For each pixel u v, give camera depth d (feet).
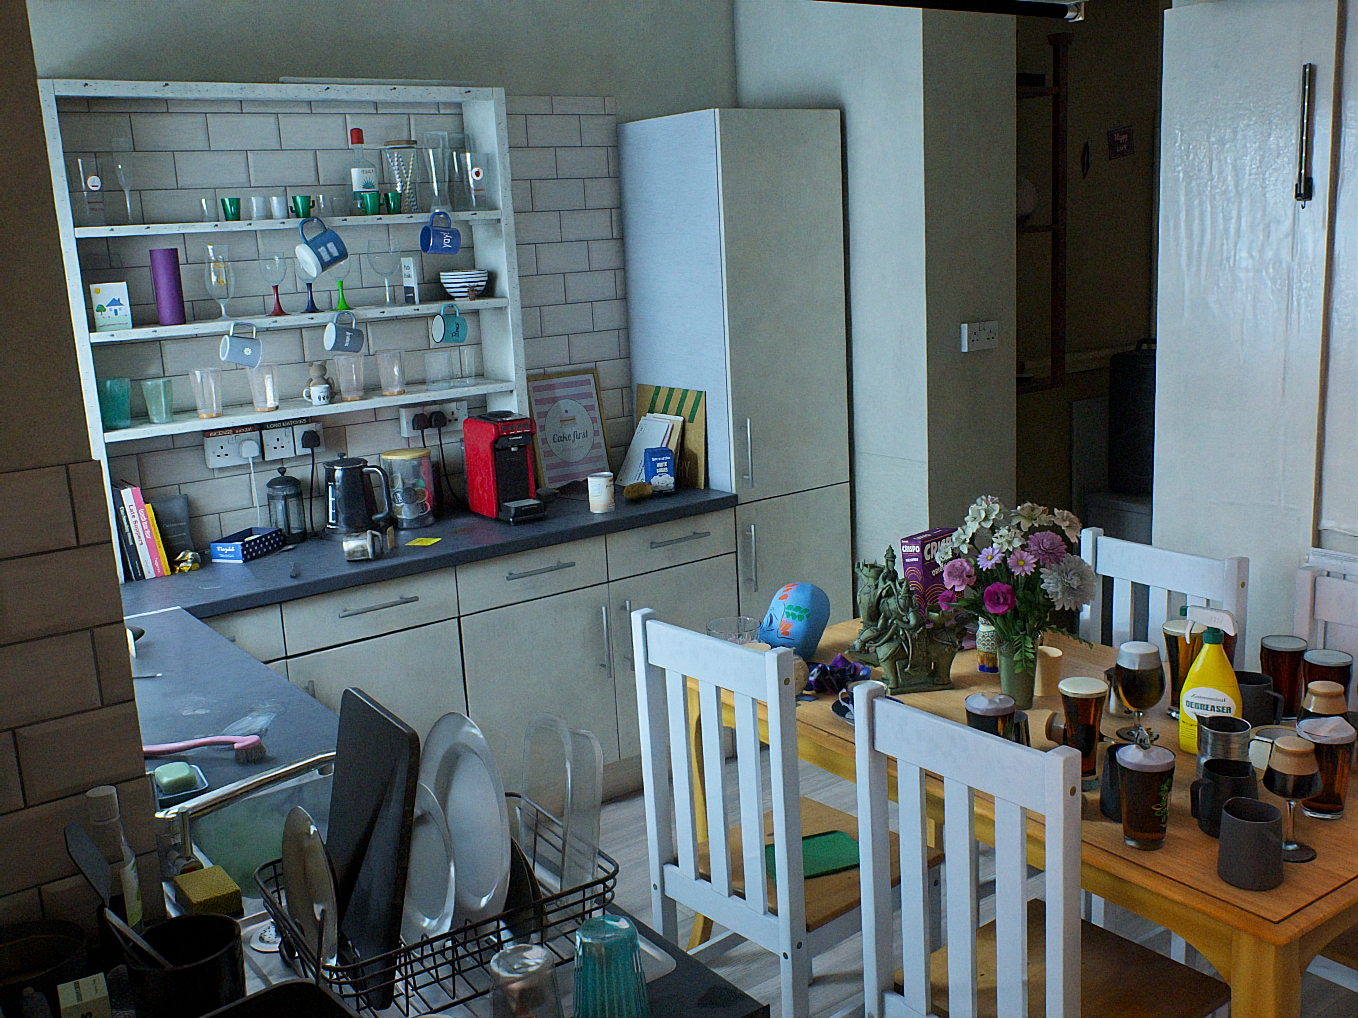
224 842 6.655
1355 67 9.640
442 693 12.008
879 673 9.635
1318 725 7.017
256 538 11.965
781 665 7.649
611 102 14.263
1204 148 10.612
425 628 11.816
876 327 14.061
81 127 11.240
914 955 7.087
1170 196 10.924
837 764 8.629
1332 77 9.709
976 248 13.771
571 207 14.153
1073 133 15.734
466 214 12.668
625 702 13.247
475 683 12.197
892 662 9.170
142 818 5.400
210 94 11.139
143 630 9.432
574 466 14.351
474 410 13.805
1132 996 7.208
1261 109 10.182
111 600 5.212
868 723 6.999
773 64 14.684
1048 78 15.341
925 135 13.116
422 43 12.945
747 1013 4.687
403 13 12.791
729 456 13.684
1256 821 6.532
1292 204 10.112
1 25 4.741
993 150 13.718
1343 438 10.162
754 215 13.360
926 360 13.561
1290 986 6.187
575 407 14.397
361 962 4.442
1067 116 15.628
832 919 8.251
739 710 8.022
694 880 8.709
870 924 7.277
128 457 11.839
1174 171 10.857
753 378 13.645
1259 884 6.319
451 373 13.588
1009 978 6.552
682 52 14.741
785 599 9.828
